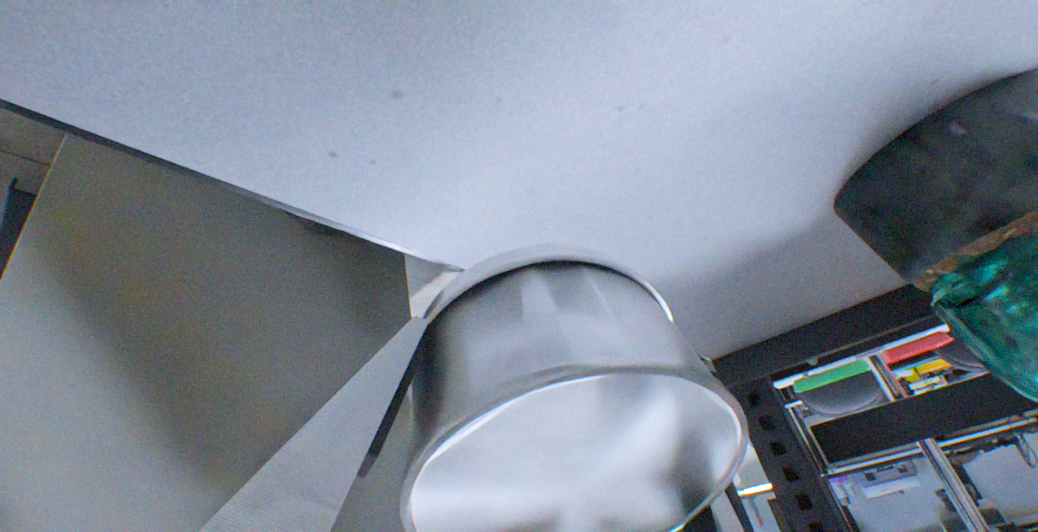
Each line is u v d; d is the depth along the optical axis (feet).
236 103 0.254
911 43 0.341
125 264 1.724
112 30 0.202
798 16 0.294
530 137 0.340
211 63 0.230
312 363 2.199
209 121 0.260
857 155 0.482
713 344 1.232
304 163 0.308
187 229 2.005
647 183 0.435
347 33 0.235
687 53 0.302
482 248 0.470
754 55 0.317
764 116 0.383
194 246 1.994
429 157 0.333
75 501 1.285
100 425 1.425
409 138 0.312
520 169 0.371
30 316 1.405
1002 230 0.398
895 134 0.461
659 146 0.387
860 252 0.808
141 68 0.222
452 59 0.264
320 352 2.266
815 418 10.371
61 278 1.526
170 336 1.736
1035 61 0.398
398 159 0.327
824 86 0.365
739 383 1.389
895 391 1.904
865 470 8.271
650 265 0.620
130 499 1.396
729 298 0.863
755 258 0.697
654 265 0.623
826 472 8.802
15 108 0.221
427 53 0.257
